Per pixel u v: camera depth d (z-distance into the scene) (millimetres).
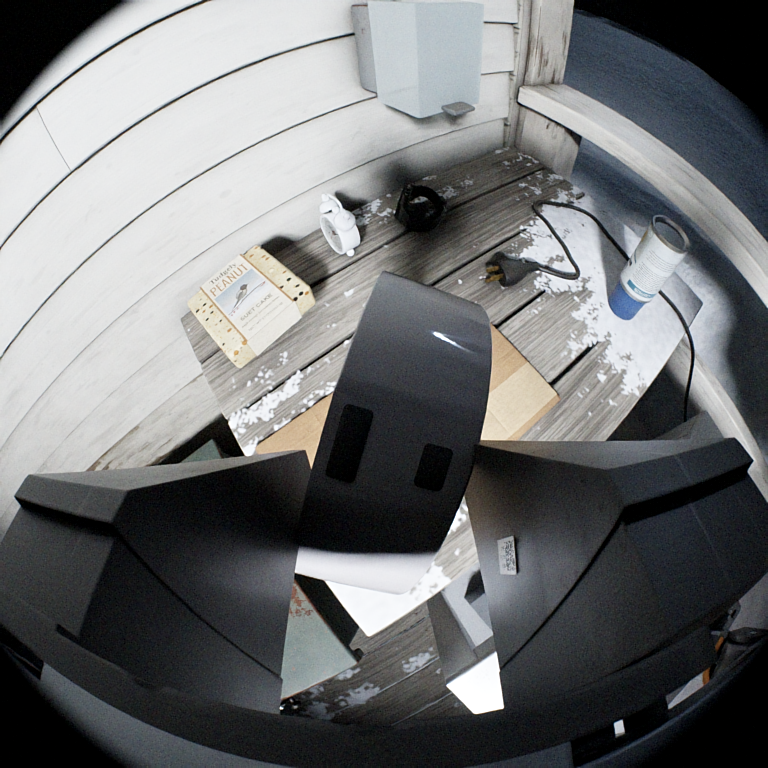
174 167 294
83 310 338
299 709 808
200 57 205
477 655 282
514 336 398
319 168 421
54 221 231
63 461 468
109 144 223
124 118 206
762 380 570
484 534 85
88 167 223
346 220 398
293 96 310
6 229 180
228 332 352
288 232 482
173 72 201
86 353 387
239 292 371
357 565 104
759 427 579
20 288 240
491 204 489
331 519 96
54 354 338
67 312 321
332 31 251
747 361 604
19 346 286
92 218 266
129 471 50
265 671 58
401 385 97
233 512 60
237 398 393
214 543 51
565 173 579
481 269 439
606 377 370
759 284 276
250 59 238
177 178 306
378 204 500
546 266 436
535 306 412
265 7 189
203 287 381
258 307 360
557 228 464
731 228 290
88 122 180
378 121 407
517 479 60
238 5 172
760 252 274
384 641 907
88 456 509
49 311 300
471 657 282
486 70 395
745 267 288
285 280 372
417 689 829
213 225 392
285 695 403
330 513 95
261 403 388
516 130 549
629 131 378
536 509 51
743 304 605
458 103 302
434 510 95
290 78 288
